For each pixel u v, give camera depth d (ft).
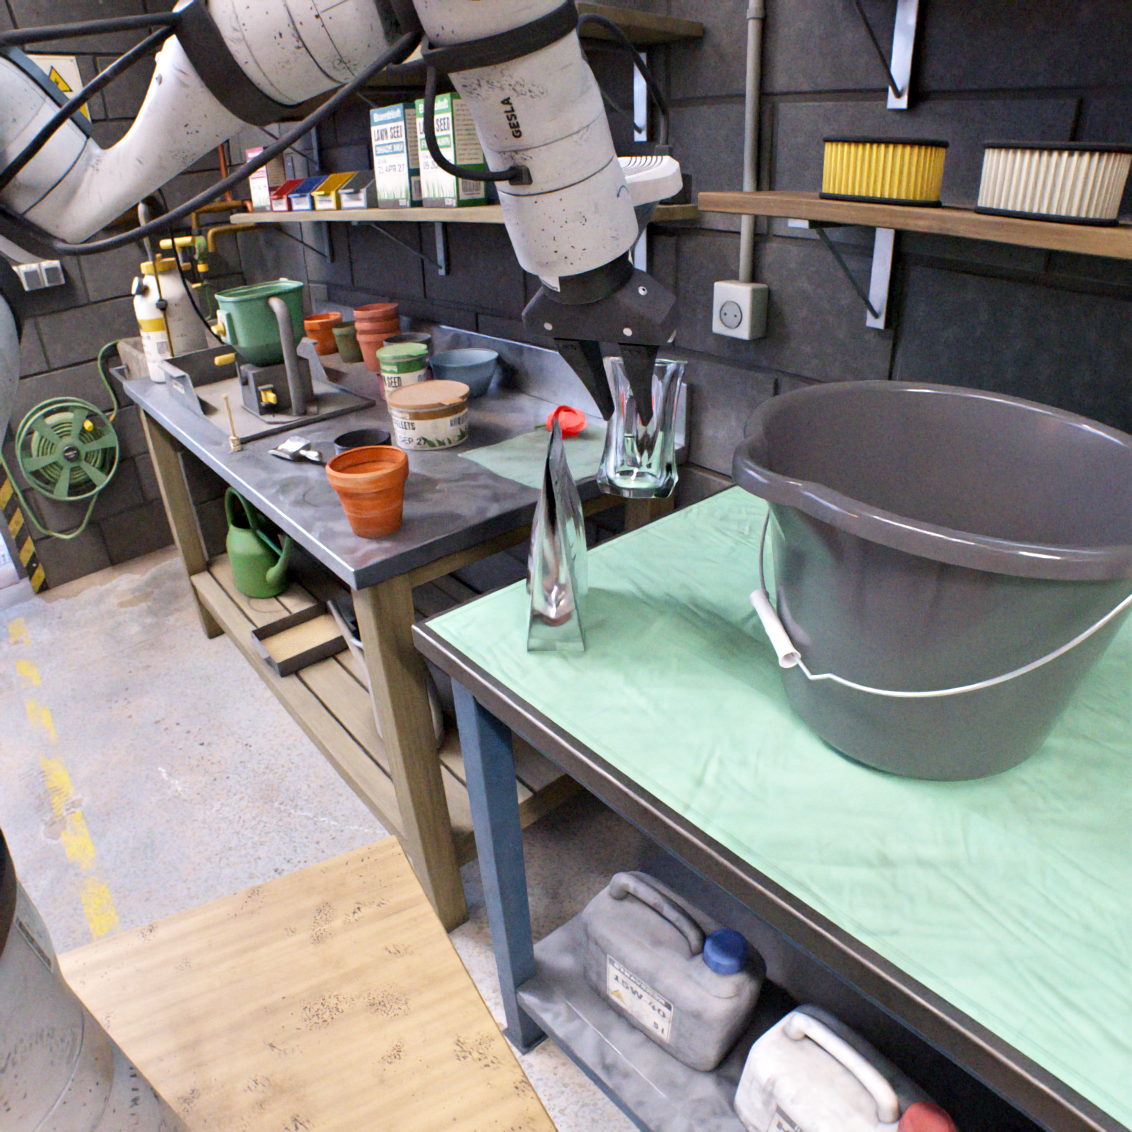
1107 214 1.823
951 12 2.410
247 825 5.460
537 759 4.963
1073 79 2.221
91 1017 0.887
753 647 2.398
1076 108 2.247
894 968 1.406
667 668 2.320
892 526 1.375
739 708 2.144
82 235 1.309
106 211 1.276
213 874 5.041
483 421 4.727
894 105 2.669
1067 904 1.484
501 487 3.812
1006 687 1.537
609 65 3.676
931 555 1.343
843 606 1.639
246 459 4.345
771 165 3.257
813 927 1.516
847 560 1.564
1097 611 1.406
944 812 1.754
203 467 7.509
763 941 3.767
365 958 1.534
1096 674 2.180
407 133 4.078
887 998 1.403
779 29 2.922
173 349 6.014
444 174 3.921
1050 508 2.029
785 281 3.440
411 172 4.199
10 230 1.238
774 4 2.888
